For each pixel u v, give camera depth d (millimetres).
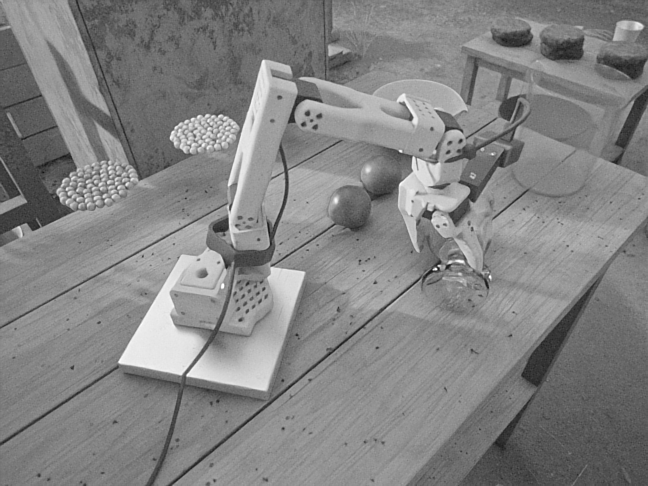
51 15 765
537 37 1909
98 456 430
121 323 534
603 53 1591
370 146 768
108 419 454
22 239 640
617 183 680
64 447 437
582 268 568
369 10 3474
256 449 429
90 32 715
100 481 414
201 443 435
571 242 600
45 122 2075
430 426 439
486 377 472
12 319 545
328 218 648
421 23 3264
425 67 2786
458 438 933
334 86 420
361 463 417
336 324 523
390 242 611
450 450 917
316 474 412
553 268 570
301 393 466
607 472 1167
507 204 656
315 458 422
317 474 412
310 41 1013
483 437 933
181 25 805
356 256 595
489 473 1177
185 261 575
